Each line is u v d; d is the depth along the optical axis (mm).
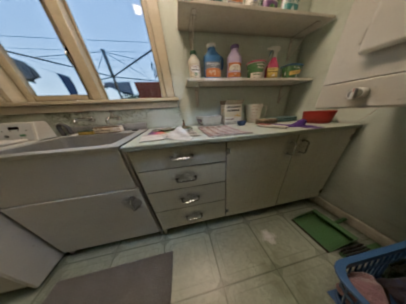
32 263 581
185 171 590
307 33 791
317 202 1018
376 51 320
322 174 858
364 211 756
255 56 899
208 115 1036
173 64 818
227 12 623
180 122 1014
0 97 711
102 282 605
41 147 649
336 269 455
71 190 528
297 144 664
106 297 555
